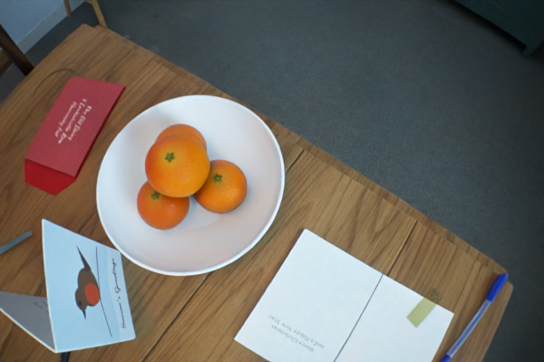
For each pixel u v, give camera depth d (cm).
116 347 30.7
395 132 129.0
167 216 32.0
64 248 23.4
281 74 139.6
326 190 38.6
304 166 39.7
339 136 127.6
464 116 133.7
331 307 33.1
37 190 37.8
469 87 140.9
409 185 119.9
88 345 21.9
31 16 139.6
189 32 150.5
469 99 137.8
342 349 31.4
